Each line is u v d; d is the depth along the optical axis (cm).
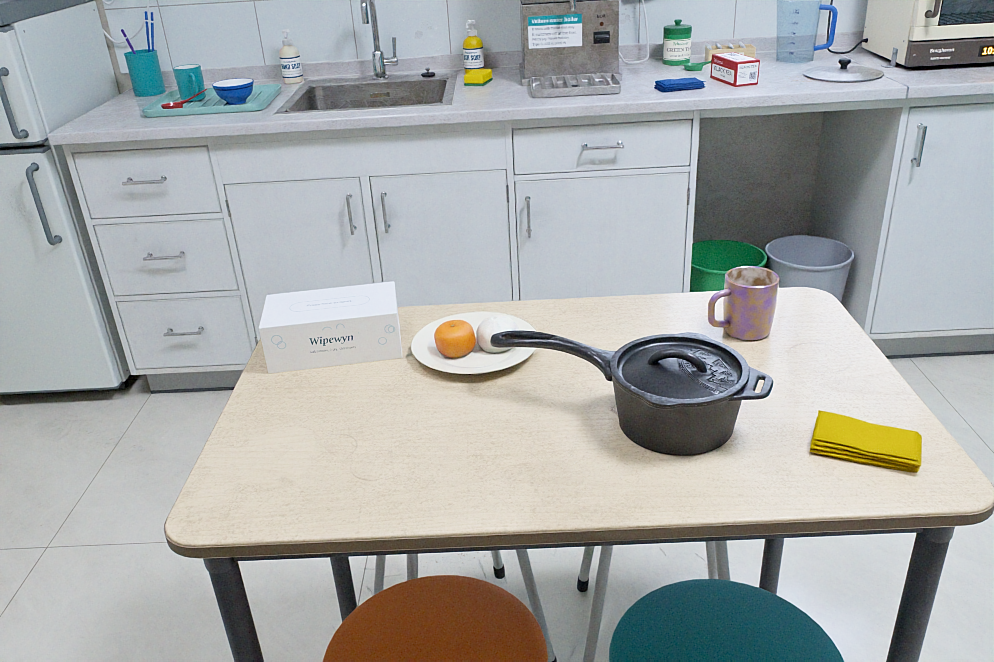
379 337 125.1
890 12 236.4
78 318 247.3
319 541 92.5
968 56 226.5
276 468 104.2
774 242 265.0
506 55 266.1
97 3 260.2
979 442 220.9
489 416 111.9
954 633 166.7
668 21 262.2
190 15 261.2
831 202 271.1
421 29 263.3
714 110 219.8
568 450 104.2
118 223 234.4
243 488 101.0
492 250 238.3
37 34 223.7
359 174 227.8
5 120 219.9
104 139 219.7
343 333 123.9
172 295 244.8
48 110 227.3
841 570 183.3
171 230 235.4
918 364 257.0
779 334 127.4
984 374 249.9
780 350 123.1
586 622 174.3
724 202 288.4
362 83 256.4
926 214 233.5
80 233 241.0
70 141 219.9
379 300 127.7
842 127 259.3
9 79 215.0
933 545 97.3
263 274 241.7
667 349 103.8
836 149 264.9
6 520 214.2
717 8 260.5
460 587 124.1
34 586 192.5
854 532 97.5
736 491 95.5
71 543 205.0
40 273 240.5
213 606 184.0
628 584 183.1
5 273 240.5
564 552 192.9
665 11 260.9
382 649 114.6
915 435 100.1
